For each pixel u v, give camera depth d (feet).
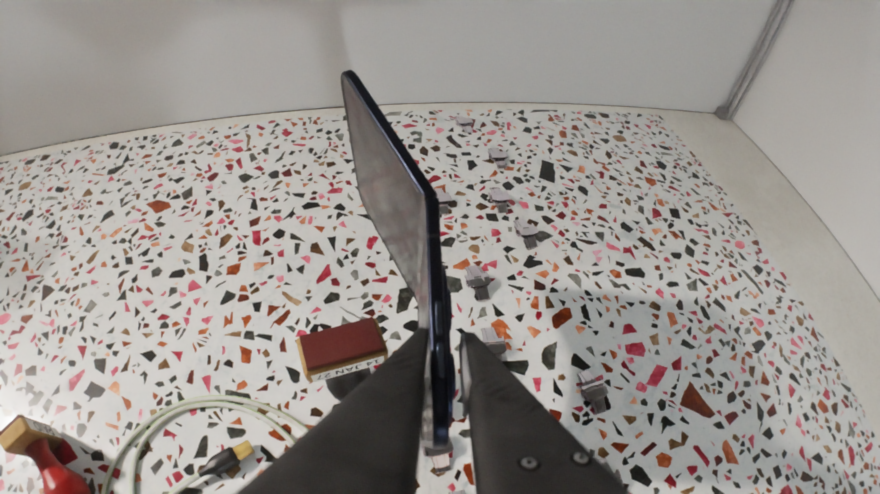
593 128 1.888
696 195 1.645
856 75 1.335
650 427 0.982
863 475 0.834
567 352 1.122
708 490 0.861
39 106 1.394
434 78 1.801
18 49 1.176
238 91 1.647
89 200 1.337
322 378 0.808
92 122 1.546
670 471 0.900
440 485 0.872
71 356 0.945
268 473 0.194
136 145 1.564
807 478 0.855
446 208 1.429
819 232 1.602
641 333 1.175
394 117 1.786
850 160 1.457
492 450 0.242
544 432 0.262
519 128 1.815
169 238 1.259
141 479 0.782
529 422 0.275
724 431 0.969
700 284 1.318
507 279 1.272
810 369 1.102
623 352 1.130
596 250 1.380
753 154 1.976
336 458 0.216
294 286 1.191
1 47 1.136
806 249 1.508
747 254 1.439
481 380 0.344
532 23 1.658
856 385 1.059
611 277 1.308
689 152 1.868
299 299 1.164
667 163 1.775
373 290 1.207
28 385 0.860
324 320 1.129
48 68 1.290
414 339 0.433
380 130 0.538
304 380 1.010
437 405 0.387
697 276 1.341
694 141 1.957
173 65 1.475
